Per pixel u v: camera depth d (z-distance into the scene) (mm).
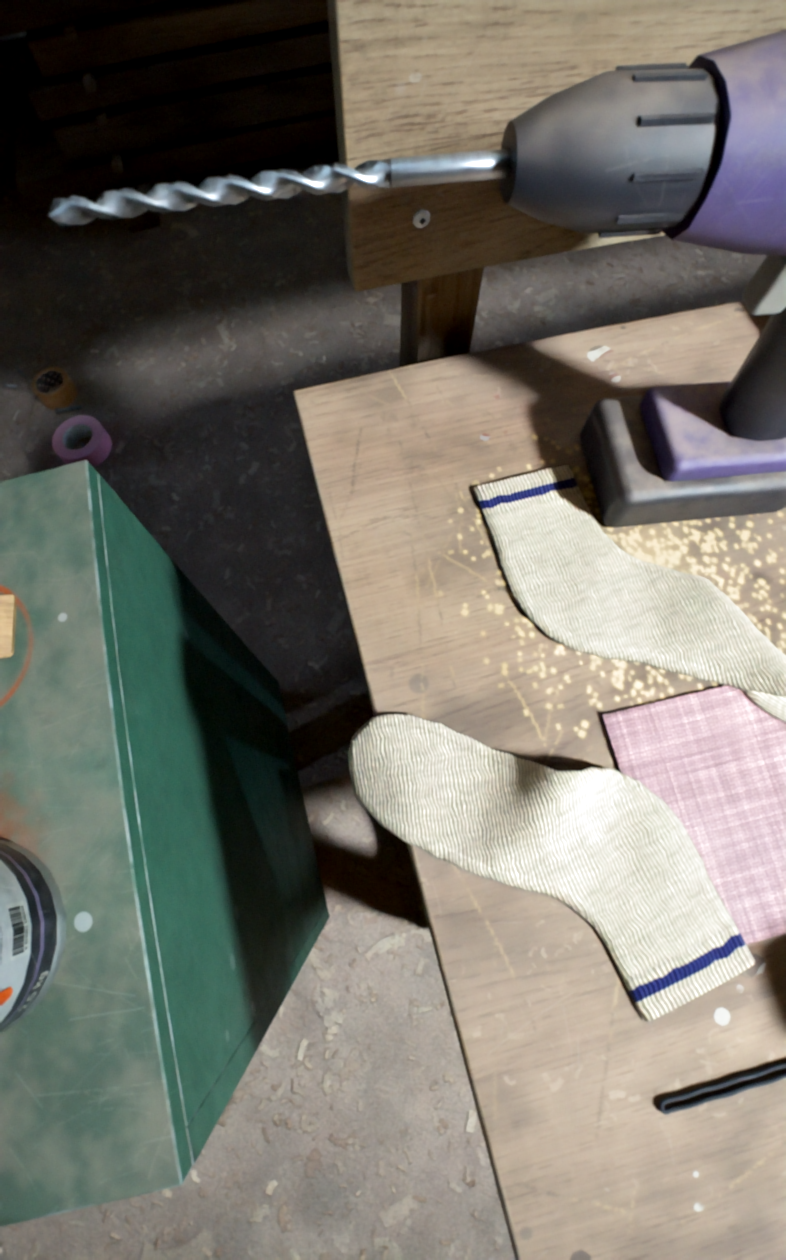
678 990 274
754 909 286
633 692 325
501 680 330
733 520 358
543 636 337
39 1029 297
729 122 150
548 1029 275
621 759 312
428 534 359
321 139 1572
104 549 401
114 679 364
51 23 1187
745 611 339
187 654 547
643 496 321
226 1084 364
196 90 1408
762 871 292
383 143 254
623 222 172
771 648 314
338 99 238
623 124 152
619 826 299
